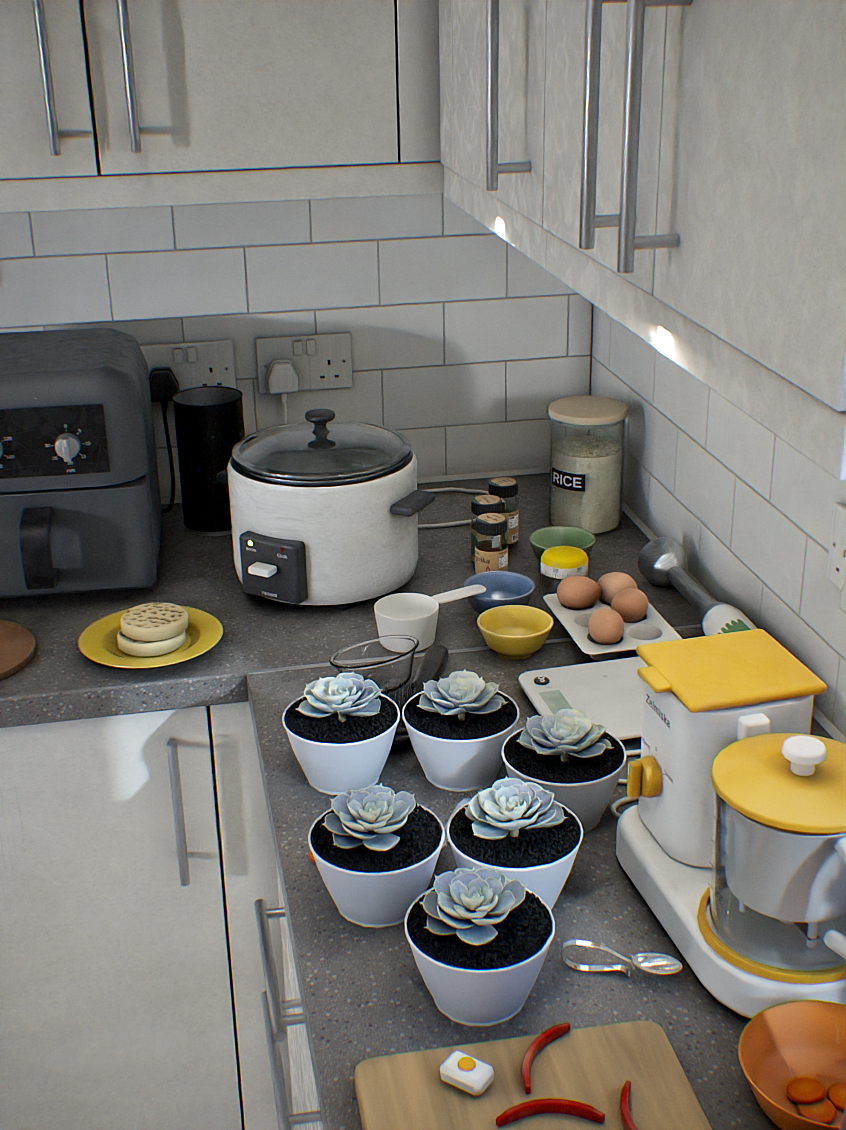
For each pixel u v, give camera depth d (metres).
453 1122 1.018
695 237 0.987
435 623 1.749
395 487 1.826
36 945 1.812
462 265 2.189
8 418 1.767
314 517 1.791
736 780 1.102
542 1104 1.021
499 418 2.296
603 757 1.373
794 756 1.089
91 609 1.876
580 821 1.362
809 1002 1.084
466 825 1.275
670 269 1.039
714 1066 1.090
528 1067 1.053
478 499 1.959
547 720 1.391
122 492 1.825
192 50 1.708
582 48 1.194
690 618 1.820
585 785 1.330
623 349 2.127
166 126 1.735
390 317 2.198
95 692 1.673
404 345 2.220
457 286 2.200
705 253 0.972
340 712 1.423
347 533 1.805
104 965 1.843
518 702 1.623
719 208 0.941
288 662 1.725
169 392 2.137
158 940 1.845
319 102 1.758
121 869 1.794
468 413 2.283
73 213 2.051
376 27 1.738
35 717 1.670
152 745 1.736
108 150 1.732
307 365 2.193
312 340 2.177
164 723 1.728
